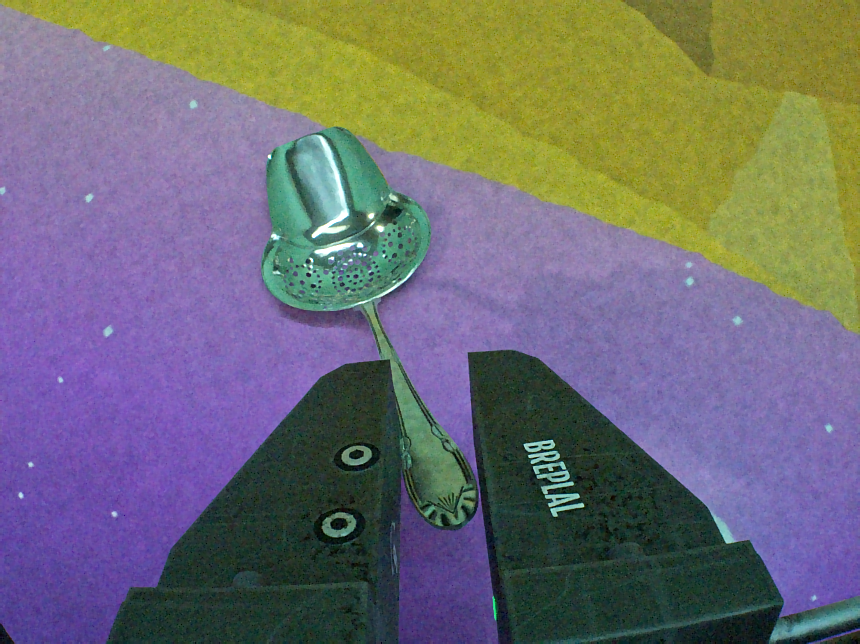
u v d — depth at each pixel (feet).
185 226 0.790
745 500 0.737
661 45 0.841
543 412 0.413
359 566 0.307
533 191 0.798
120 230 0.788
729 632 0.237
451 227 0.791
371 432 0.409
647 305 0.766
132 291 0.775
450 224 0.791
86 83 0.825
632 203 0.796
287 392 0.756
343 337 0.770
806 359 0.765
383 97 0.829
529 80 0.832
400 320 0.774
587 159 0.815
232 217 0.793
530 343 0.768
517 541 0.314
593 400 0.752
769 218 0.804
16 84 0.824
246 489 0.366
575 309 0.772
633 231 0.786
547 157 0.812
